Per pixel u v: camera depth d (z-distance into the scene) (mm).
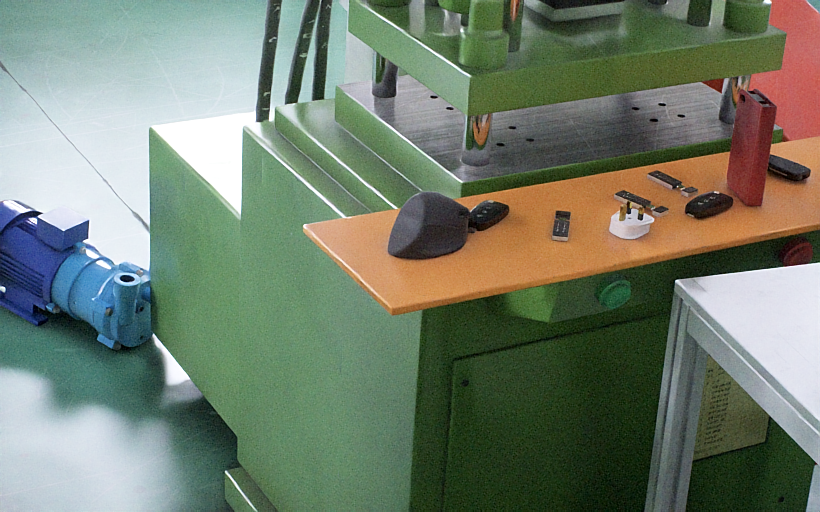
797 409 2041
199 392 3516
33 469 3245
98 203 4262
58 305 3677
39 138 4588
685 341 2288
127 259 4010
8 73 4981
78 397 3474
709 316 2214
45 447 3311
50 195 4287
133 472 3254
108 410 3438
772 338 2163
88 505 3154
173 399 3488
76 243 3679
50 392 3485
